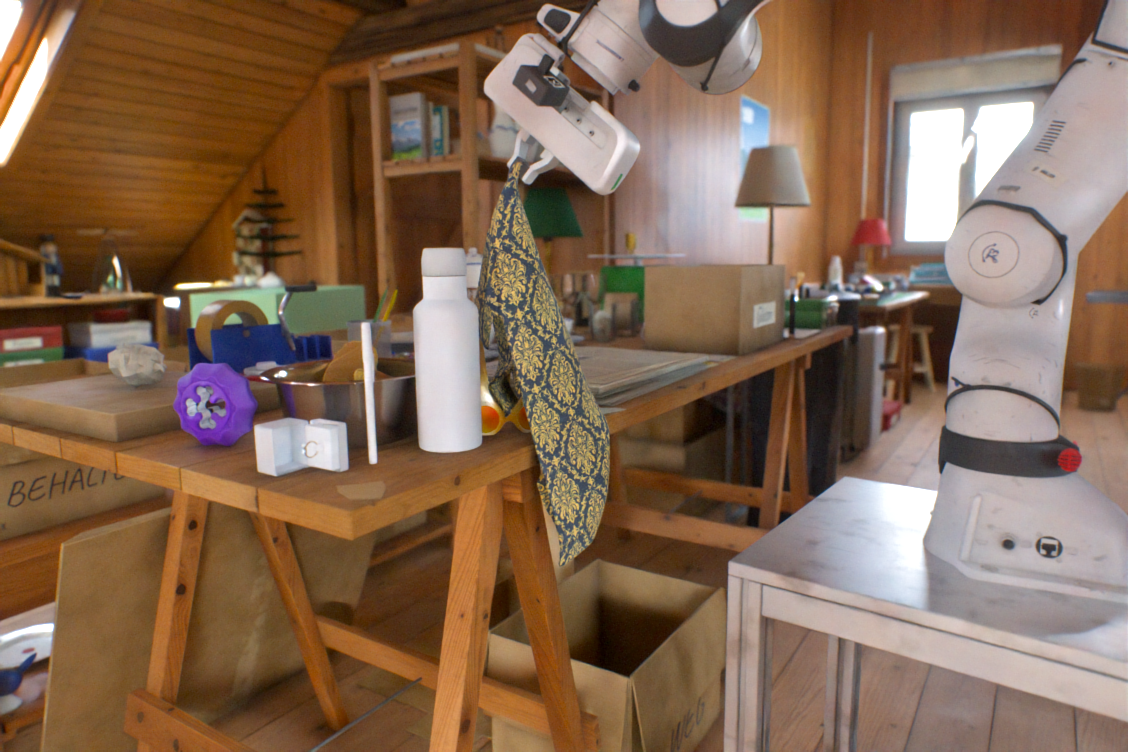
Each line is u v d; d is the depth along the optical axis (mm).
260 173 4402
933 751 1495
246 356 1322
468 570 930
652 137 3439
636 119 3300
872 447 3835
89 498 1574
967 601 735
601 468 936
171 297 5071
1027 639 668
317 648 1502
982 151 5405
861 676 1764
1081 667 650
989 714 1612
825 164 5944
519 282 866
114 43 3202
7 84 3283
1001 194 731
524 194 3323
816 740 1533
